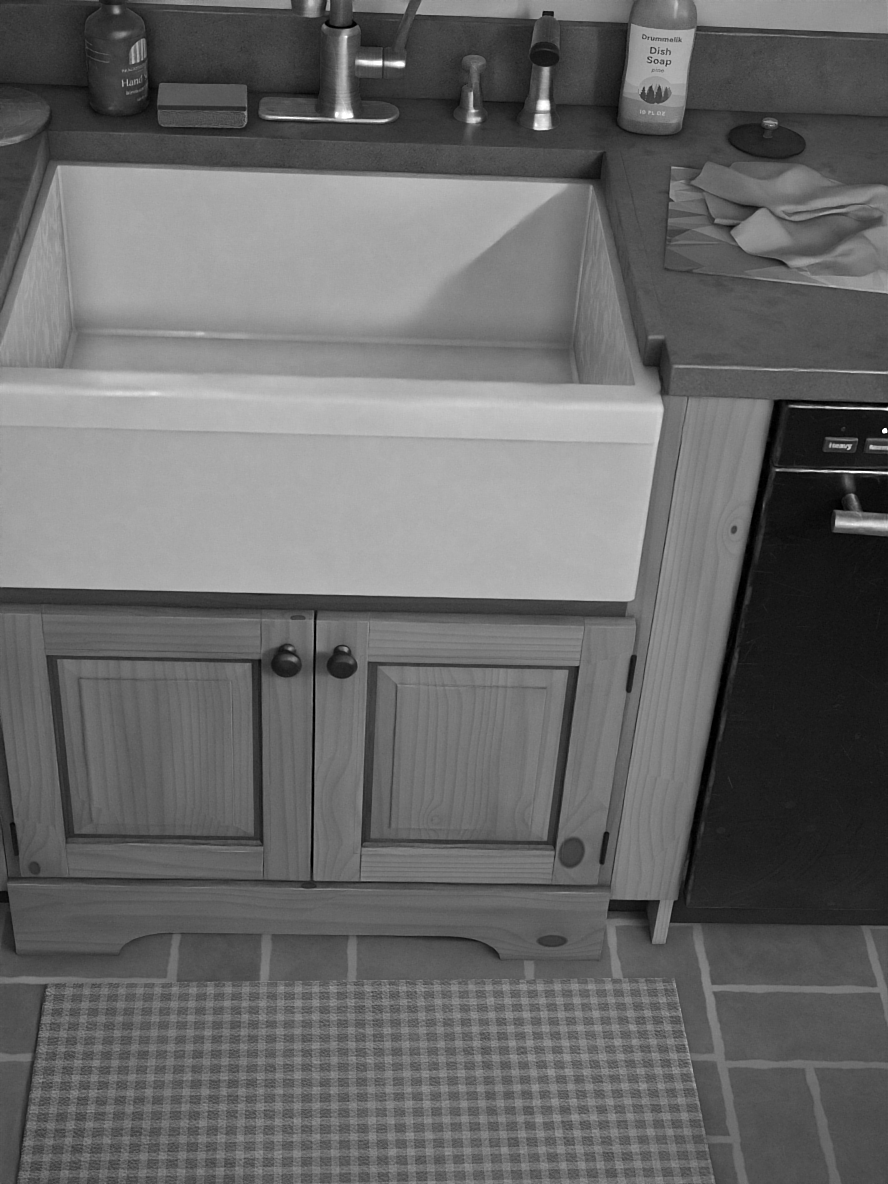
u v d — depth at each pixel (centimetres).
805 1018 232.2
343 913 230.6
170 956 234.7
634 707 212.1
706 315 187.1
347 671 200.7
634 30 214.3
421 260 224.4
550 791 218.2
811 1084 224.1
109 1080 218.5
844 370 180.2
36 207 206.6
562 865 225.3
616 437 182.3
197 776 214.2
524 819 220.1
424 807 218.4
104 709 207.3
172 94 216.5
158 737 210.2
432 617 201.7
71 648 201.7
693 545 197.8
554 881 227.0
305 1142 213.1
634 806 222.1
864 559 196.6
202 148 215.7
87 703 206.7
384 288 226.6
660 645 206.4
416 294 227.2
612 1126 217.1
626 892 231.5
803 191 206.8
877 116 229.7
